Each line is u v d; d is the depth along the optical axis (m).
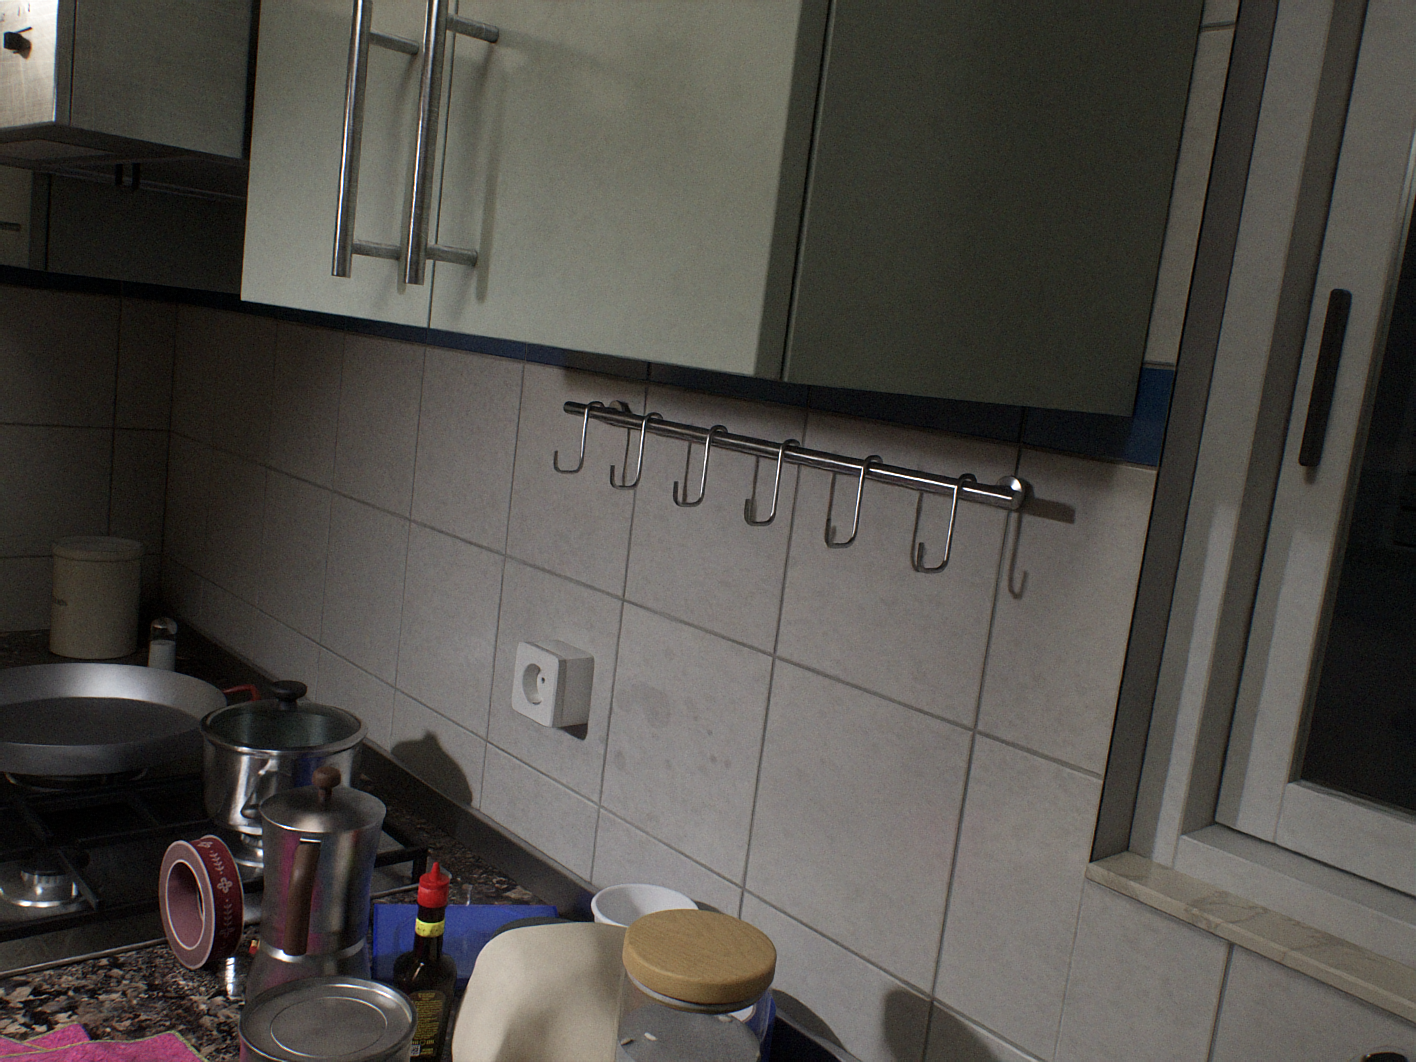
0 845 1.239
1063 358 0.749
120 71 0.945
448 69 0.788
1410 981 0.718
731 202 0.601
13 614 1.970
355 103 0.792
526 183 0.726
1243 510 0.816
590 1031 0.918
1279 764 0.835
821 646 1.017
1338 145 0.806
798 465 1.035
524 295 0.728
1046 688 0.865
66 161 1.283
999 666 0.892
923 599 0.941
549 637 1.293
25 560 1.966
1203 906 0.788
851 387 0.634
